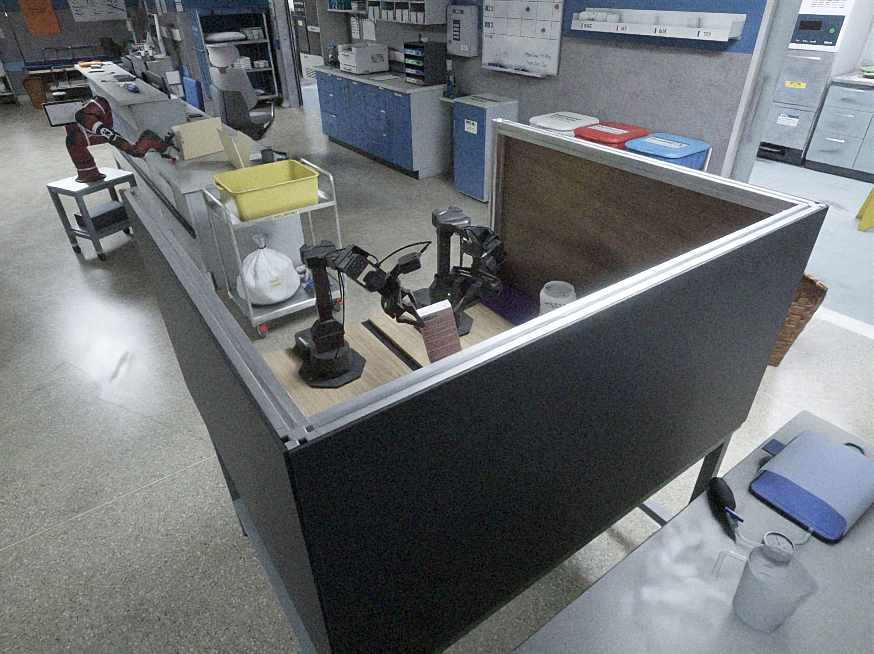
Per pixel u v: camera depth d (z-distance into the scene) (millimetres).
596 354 903
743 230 1102
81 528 2166
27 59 9711
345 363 1717
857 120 5288
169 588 1947
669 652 883
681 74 3558
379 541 782
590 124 4005
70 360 3126
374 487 721
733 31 3134
